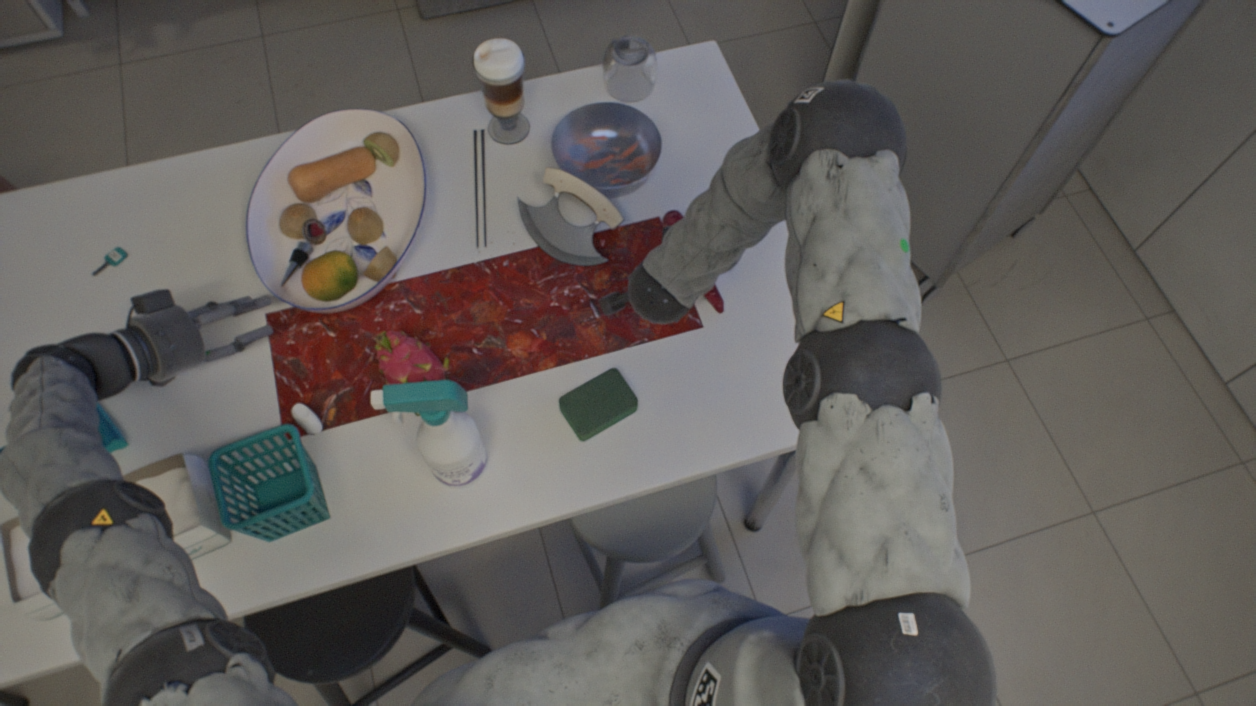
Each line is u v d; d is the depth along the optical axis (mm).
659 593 747
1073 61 1410
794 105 618
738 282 1255
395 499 1095
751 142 702
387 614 1312
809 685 510
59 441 712
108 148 2261
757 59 2464
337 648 1289
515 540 1820
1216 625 1776
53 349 910
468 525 1082
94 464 703
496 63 1215
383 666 1700
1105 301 2125
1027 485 1904
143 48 2424
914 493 512
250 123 2311
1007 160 1641
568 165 1319
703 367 1191
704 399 1169
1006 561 1826
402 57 2433
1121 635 1763
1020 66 1500
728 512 1859
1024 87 1517
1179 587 1810
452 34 2478
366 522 1081
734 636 613
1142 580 1815
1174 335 2086
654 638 683
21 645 1005
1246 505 1895
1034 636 1757
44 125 2291
